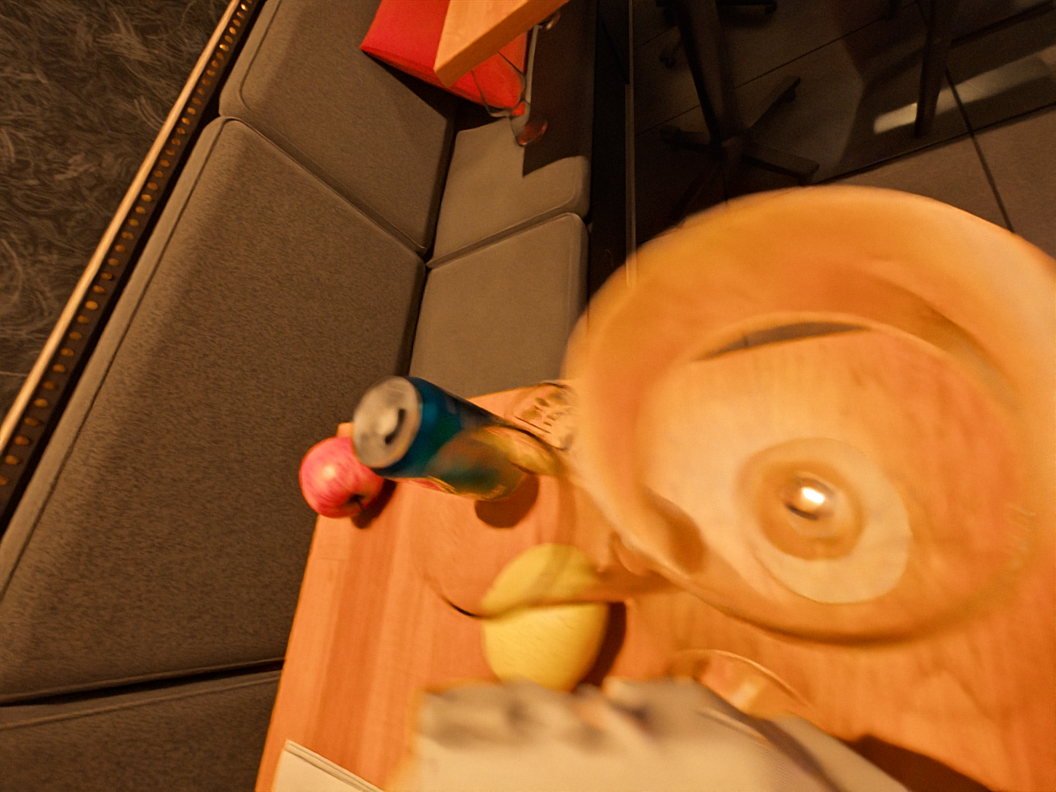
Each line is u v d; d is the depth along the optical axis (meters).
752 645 0.214
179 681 0.573
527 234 0.892
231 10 0.798
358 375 0.825
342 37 0.907
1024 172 0.828
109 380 0.534
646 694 0.065
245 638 0.610
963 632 0.177
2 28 0.615
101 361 0.540
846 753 0.062
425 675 0.314
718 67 0.950
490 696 0.067
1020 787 0.157
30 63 0.634
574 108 0.953
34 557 0.463
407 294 0.959
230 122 0.701
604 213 1.087
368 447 0.251
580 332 0.769
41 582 0.463
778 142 1.147
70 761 0.461
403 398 0.248
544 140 0.954
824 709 0.192
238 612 0.608
